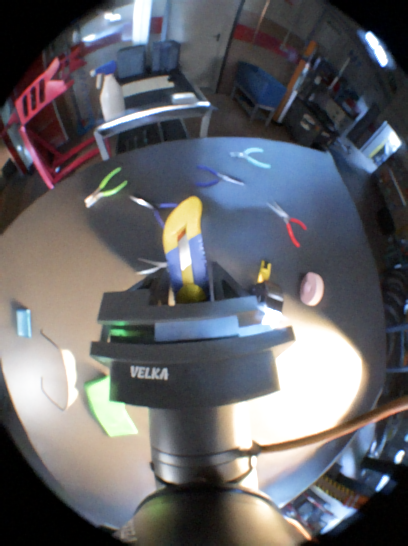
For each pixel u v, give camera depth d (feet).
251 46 3.815
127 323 0.229
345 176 7.673
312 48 2.196
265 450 0.177
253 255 1.274
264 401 1.012
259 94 4.765
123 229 1.100
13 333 0.542
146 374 0.190
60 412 0.574
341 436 0.997
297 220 1.445
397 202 9.049
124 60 1.270
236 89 6.592
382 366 1.414
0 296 0.515
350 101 6.469
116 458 0.615
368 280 1.645
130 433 0.742
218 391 0.183
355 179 8.282
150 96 1.686
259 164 1.518
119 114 1.319
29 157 2.575
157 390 0.179
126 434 0.729
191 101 1.762
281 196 1.513
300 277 1.331
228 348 0.208
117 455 0.631
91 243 1.016
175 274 0.412
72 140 4.139
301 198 1.590
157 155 1.325
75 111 3.495
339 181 2.021
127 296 0.250
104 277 0.990
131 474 0.588
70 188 1.057
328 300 1.355
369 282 1.644
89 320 0.891
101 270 0.995
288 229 1.403
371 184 9.903
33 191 3.212
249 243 1.292
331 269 1.457
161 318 0.231
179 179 1.303
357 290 1.519
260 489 0.719
